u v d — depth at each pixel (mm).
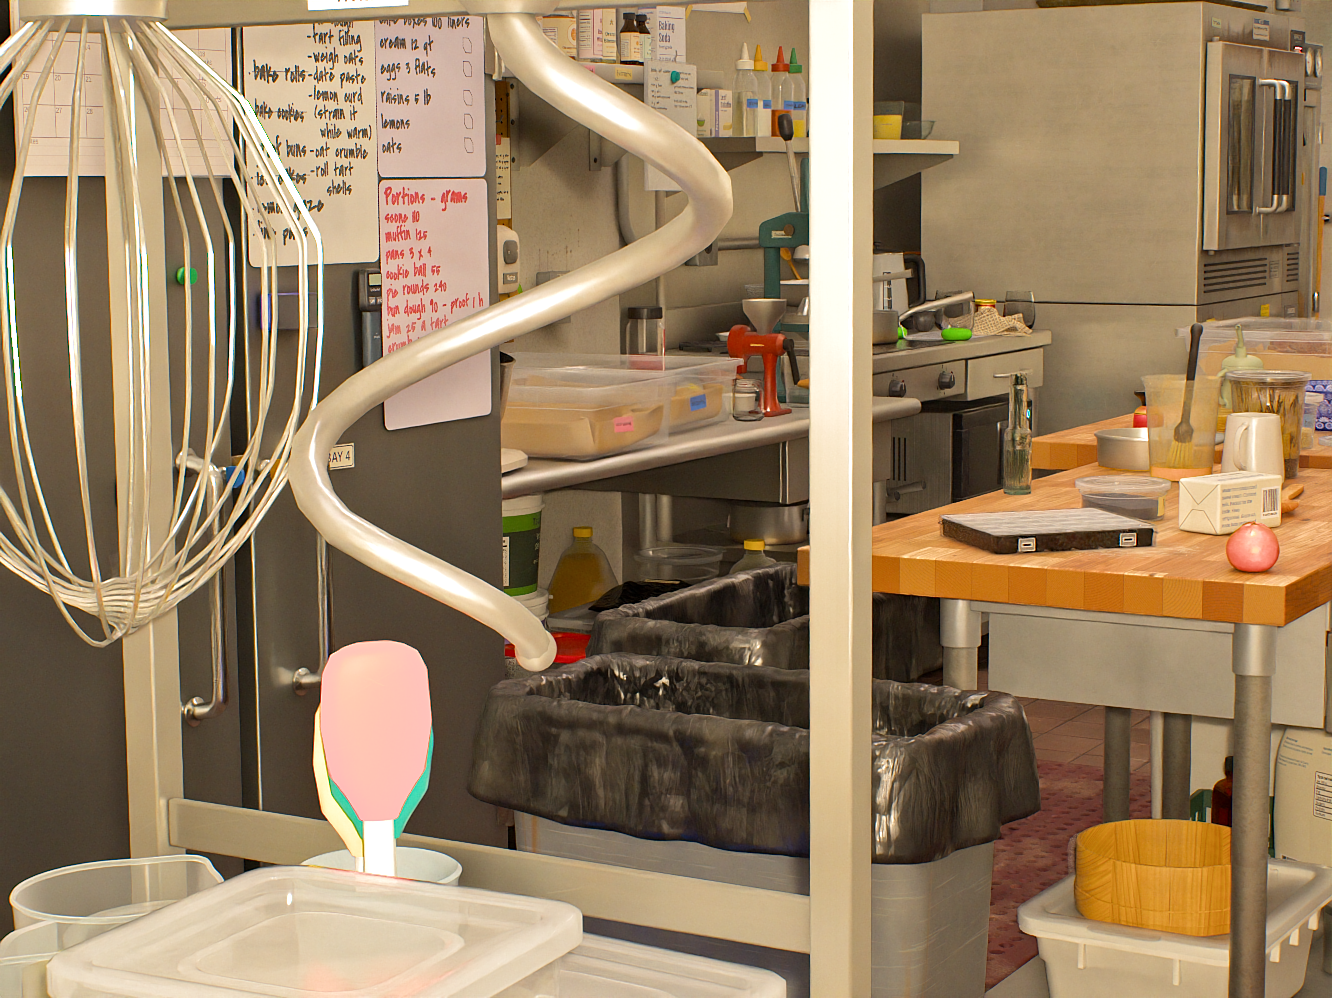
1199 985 2921
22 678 3012
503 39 1149
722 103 6090
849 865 1279
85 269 3064
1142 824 3168
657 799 2463
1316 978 3236
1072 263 6840
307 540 3476
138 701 1519
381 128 3563
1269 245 7217
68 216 1400
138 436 1494
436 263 3699
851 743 1271
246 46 3297
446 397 3741
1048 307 6891
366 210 3543
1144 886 2960
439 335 1280
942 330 6807
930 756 2342
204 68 1287
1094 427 4041
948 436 6387
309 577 3484
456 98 3719
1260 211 6932
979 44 6905
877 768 2329
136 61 1339
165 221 3184
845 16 1224
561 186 5785
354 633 3584
